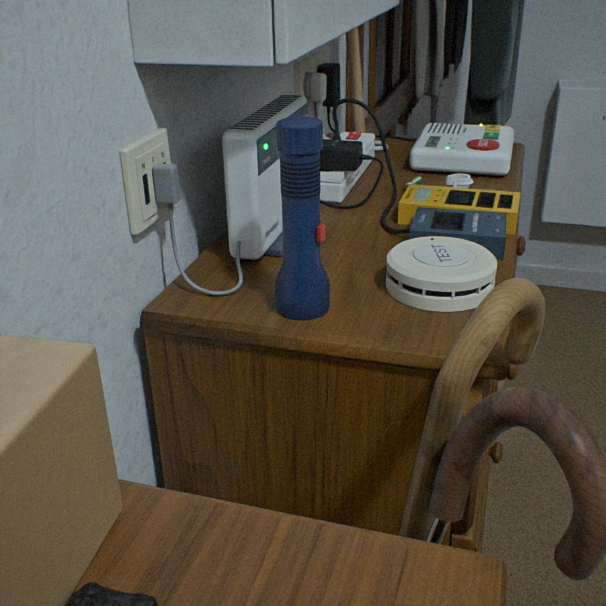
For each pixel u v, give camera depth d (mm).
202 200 818
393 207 911
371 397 639
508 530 1499
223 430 708
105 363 653
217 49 614
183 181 765
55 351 257
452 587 260
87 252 605
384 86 1802
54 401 236
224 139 698
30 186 523
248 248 743
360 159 917
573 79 2216
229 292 698
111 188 629
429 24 1383
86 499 264
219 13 600
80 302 603
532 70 2239
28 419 223
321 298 647
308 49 654
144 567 271
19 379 241
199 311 671
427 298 656
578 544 400
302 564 271
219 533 286
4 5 477
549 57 2209
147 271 711
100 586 254
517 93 2281
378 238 820
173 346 680
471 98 1444
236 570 269
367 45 1559
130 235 671
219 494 749
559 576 1390
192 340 670
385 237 823
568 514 1536
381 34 1601
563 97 2130
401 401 632
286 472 708
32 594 232
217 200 860
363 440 663
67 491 249
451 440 477
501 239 749
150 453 763
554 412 410
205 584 263
